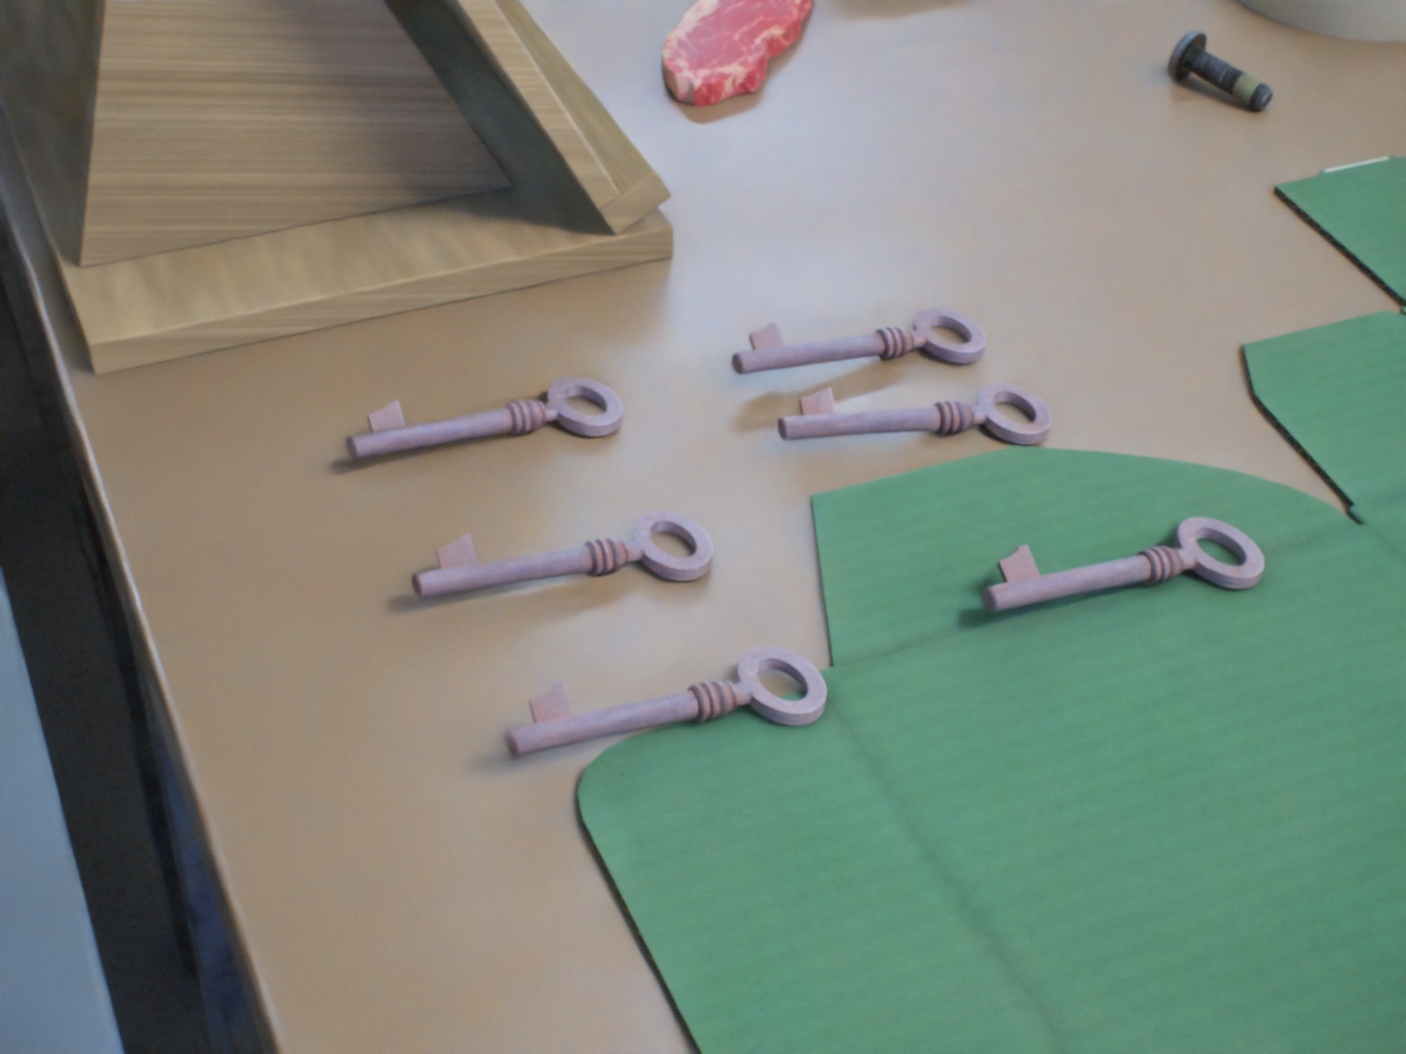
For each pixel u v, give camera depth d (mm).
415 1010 487
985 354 693
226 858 523
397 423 644
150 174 697
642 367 686
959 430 656
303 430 659
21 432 2136
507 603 597
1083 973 492
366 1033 482
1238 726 556
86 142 690
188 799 558
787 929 502
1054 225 755
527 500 632
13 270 2045
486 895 514
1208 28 876
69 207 738
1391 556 610
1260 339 700
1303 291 723
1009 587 578
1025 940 500
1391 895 511
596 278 727
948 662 574
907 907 508
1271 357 687
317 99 704
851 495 630
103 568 1374
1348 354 688
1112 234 751
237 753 551
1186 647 579
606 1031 483
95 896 1667
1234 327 706
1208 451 653
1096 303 716
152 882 1679
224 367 685
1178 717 558
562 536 620
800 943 499
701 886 512
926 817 530
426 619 591
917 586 598
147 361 684
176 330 682
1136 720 557
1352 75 845
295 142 710
